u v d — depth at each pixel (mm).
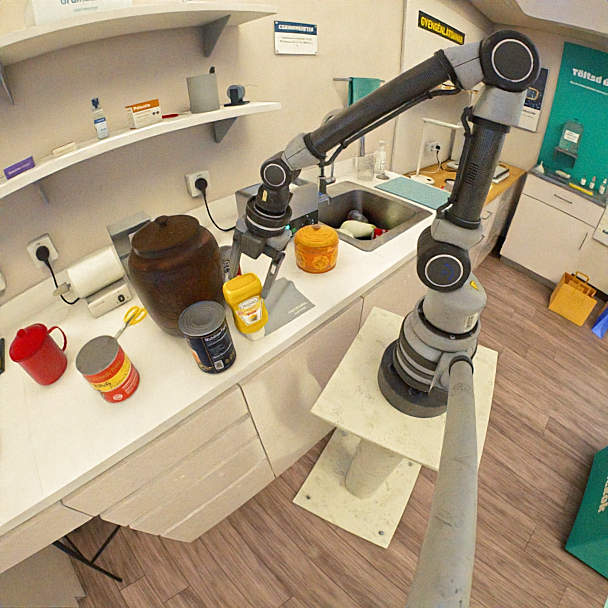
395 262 822
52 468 382
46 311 694
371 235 1161
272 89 888
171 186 848
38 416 455
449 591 74
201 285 525
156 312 531
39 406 472
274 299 712
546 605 616
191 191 867
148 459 499
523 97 211
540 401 1372
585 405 1299
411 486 1122
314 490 1135
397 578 844
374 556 922
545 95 1623
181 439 543
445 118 1730
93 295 664
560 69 1396
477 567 823
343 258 837
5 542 293
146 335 630
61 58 431
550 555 775
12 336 617
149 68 599
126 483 483
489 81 215
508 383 1486
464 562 87
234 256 502
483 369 586
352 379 587
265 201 394
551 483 1024
